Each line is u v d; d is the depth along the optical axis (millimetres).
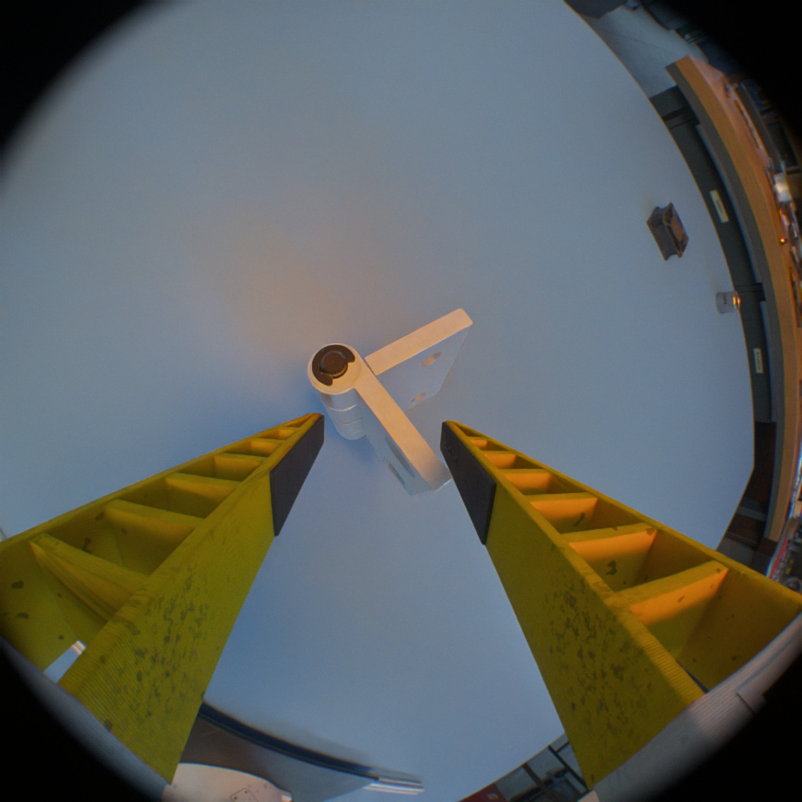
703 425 403
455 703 292
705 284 383
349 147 204
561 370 280
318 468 220
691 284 363
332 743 246
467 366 249
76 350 157
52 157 119
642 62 1526
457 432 108
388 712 263
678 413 365
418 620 259
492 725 326
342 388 106
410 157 219
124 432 175
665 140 344
